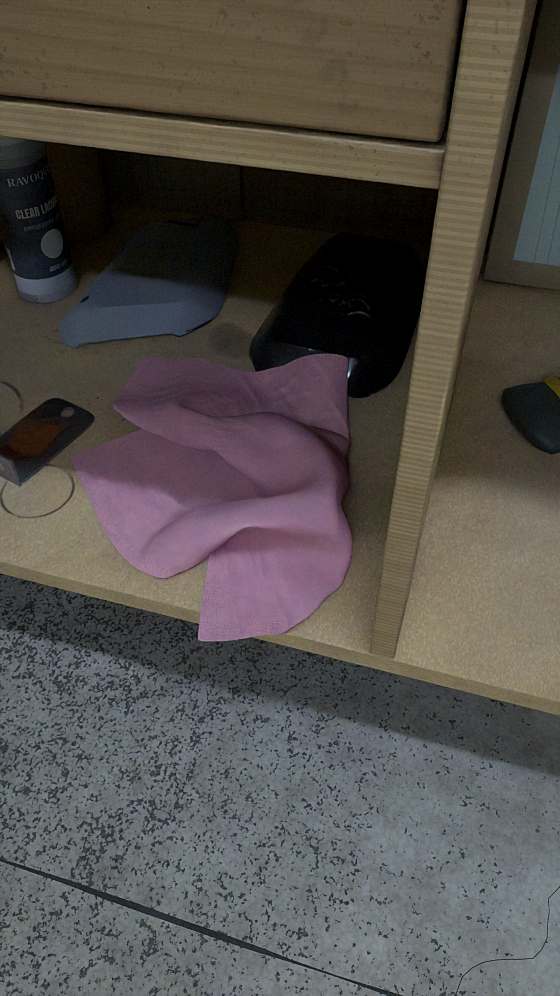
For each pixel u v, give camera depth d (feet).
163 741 2.346
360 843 2.137
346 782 2.252
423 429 1.218
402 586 1.537
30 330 2.629
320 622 1.825
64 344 2.573
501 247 2.678
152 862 2.112
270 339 2.404
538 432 2.141
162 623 2.630
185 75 0.933
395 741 2.334
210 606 1.854
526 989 1.899
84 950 1.972
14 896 2.060
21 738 2.360
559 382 2.255
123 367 2.486
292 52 0.878
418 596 1.870
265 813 2.196
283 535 1.915
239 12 0.864
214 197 3.185
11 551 1.984
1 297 2.767
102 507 2.073
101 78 0.967
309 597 1.838
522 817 2.177
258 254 2.935
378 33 0.838
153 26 0.902
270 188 3.082
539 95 2.361
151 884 2.075
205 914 2.023
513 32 0.789
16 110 1.037
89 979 1.929
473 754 2.303
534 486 2.107
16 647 2.576
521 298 2.710
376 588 1.888
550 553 1.951
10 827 2.181
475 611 1.838
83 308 2.557
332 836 2.151
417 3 0.807
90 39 0.935
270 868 2.097
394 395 2.371
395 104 0.887
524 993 1.894
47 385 2.431
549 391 2.227
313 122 0.929
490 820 2.173
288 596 1.853
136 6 0.891
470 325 2.608
